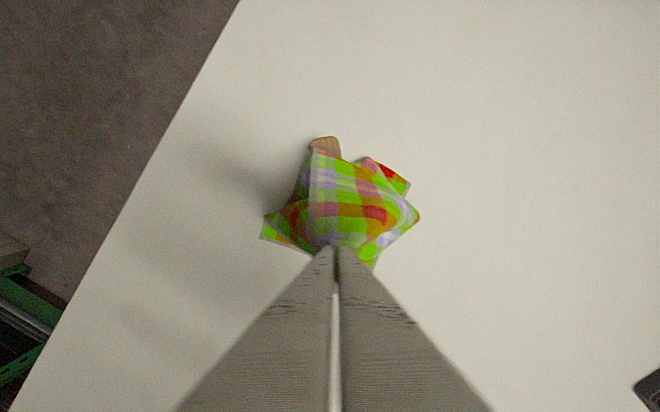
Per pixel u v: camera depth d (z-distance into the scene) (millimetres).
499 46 272
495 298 305
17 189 1127
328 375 63
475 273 302
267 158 293
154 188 302
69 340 329
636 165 282
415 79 278
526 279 301
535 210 291
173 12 1020
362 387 58
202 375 329
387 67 278
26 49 1054
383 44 275
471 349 313
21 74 1067
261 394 56
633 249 293
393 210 203
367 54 277
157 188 301
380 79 279
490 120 281
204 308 318
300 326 77
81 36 1042
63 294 1180
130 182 1108
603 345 308
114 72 1055
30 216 1140
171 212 304
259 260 308
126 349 328
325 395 57
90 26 1036
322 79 281
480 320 309
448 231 297
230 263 310
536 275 300
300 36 277
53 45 1049
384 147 288
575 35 268
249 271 310
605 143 280
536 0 266
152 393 334
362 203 192
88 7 1027
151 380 332
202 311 318
